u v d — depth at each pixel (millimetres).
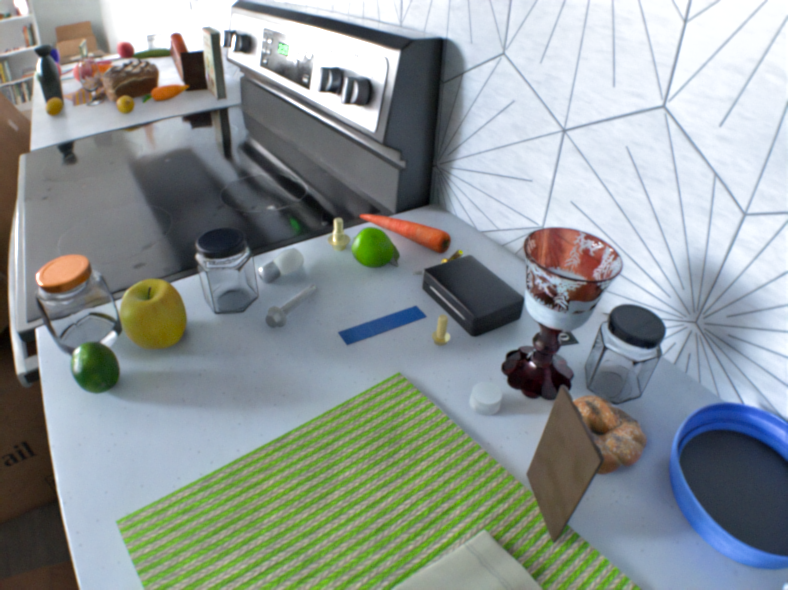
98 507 396
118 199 854
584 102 559
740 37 386
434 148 824
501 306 595
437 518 409
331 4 934
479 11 639
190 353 556
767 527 391
